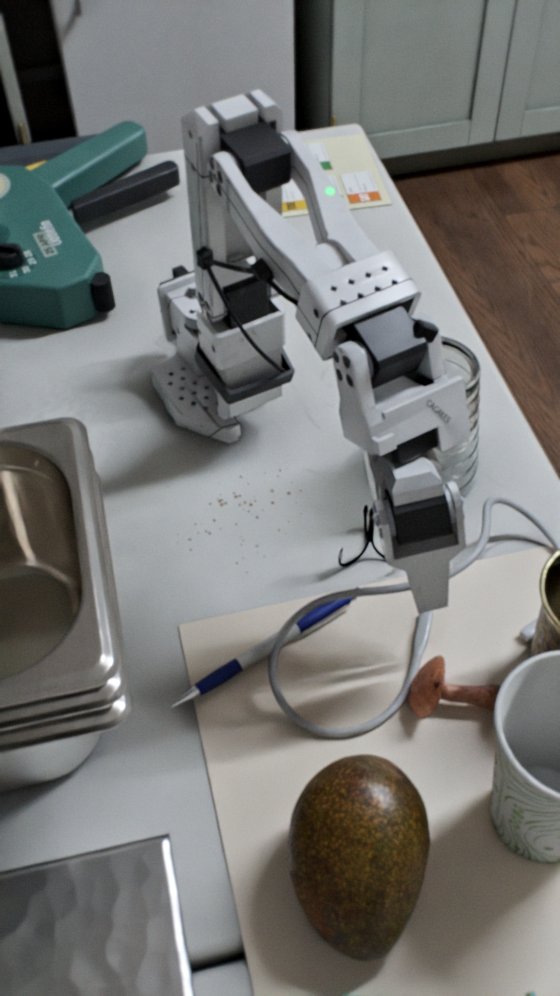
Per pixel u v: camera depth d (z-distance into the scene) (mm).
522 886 515
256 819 541
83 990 489
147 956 498
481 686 570
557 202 2173
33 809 549
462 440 511
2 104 2167
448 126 2123
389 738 570
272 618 624
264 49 1861
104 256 872
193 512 683
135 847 534
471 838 532
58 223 829
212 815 544
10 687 439
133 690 595
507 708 487
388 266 486
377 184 932
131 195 891
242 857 528
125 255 872
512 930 501
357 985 486
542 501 682
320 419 737
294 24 2190
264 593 638
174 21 1782
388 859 458
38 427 541
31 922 510
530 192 2200
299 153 523
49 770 538
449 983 486
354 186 929
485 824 536
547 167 2262
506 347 1874
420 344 475
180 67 1849
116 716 477
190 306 709
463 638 612
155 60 1827
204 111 525
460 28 1967
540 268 2025
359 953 473
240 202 507
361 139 983
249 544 664
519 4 1951
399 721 577
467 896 512
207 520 678
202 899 516
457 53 2007
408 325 478
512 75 2066
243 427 734
